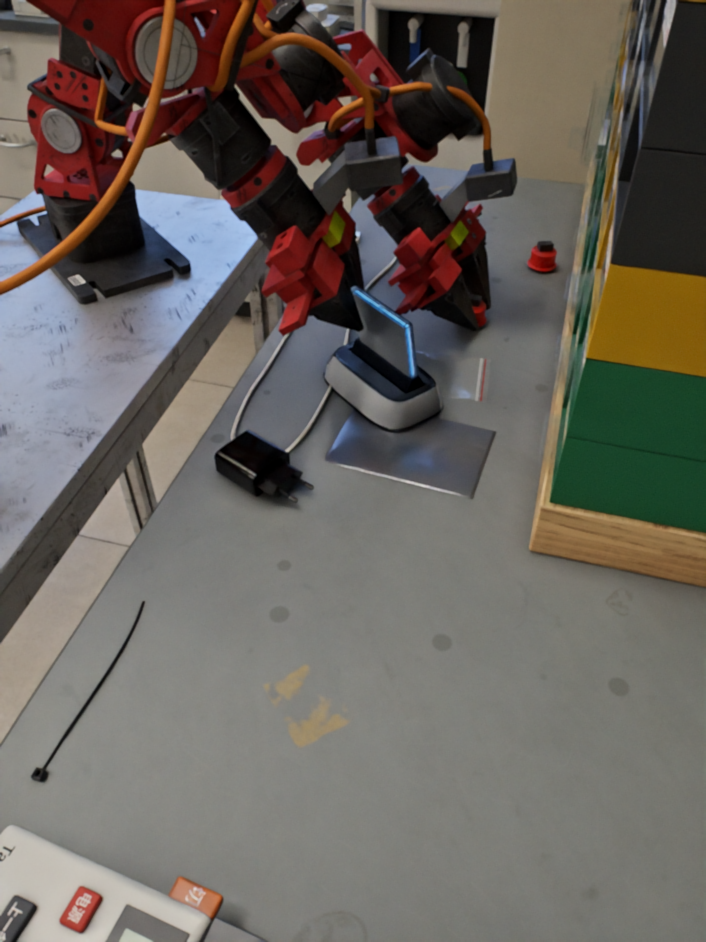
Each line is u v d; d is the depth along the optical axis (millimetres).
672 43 339
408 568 562
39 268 436
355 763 454
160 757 455
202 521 594
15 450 624
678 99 353
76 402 671
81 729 468
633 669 501
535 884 406
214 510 603
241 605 536
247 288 898
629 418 476
